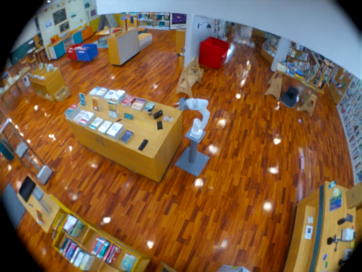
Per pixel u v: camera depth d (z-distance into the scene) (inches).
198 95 162.93
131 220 91.93
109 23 274.72
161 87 168.17
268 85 184.45
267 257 79.61
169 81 175.03
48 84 136.61
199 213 97.79
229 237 88.81
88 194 98.40
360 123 118.98
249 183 110.99
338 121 159.31
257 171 116.77
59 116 139.57
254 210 99.30
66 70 195.18
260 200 103.47
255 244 85.50
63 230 54.71
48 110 144.55
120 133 90.41
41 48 204.98
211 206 100.78
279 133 139.88
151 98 157.35
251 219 95.64
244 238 88.20
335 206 59.34
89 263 48.96
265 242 85.88
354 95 135.36
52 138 123.06
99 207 94.19
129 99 104.70
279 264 75.74
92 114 94.65
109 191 101.73
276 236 87.79
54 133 126.57
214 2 42.24
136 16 278.45
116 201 98.21
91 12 255.62
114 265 52.49
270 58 220.86
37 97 159.00
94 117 96.68
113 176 108.53
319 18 31.65
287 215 96.19
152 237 86.88
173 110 103.62
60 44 211.46
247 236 88.92
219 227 92.67
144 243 84.13
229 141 131.74
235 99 162.93
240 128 140.47
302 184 110.26
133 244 82.95
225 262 79.18
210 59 187.28
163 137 91.08
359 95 125.03
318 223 63.91
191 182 110.13
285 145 132.18
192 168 115.83
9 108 141.85
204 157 121.52
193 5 45.11
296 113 158.56
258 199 103.92
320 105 173.59
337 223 56.79
